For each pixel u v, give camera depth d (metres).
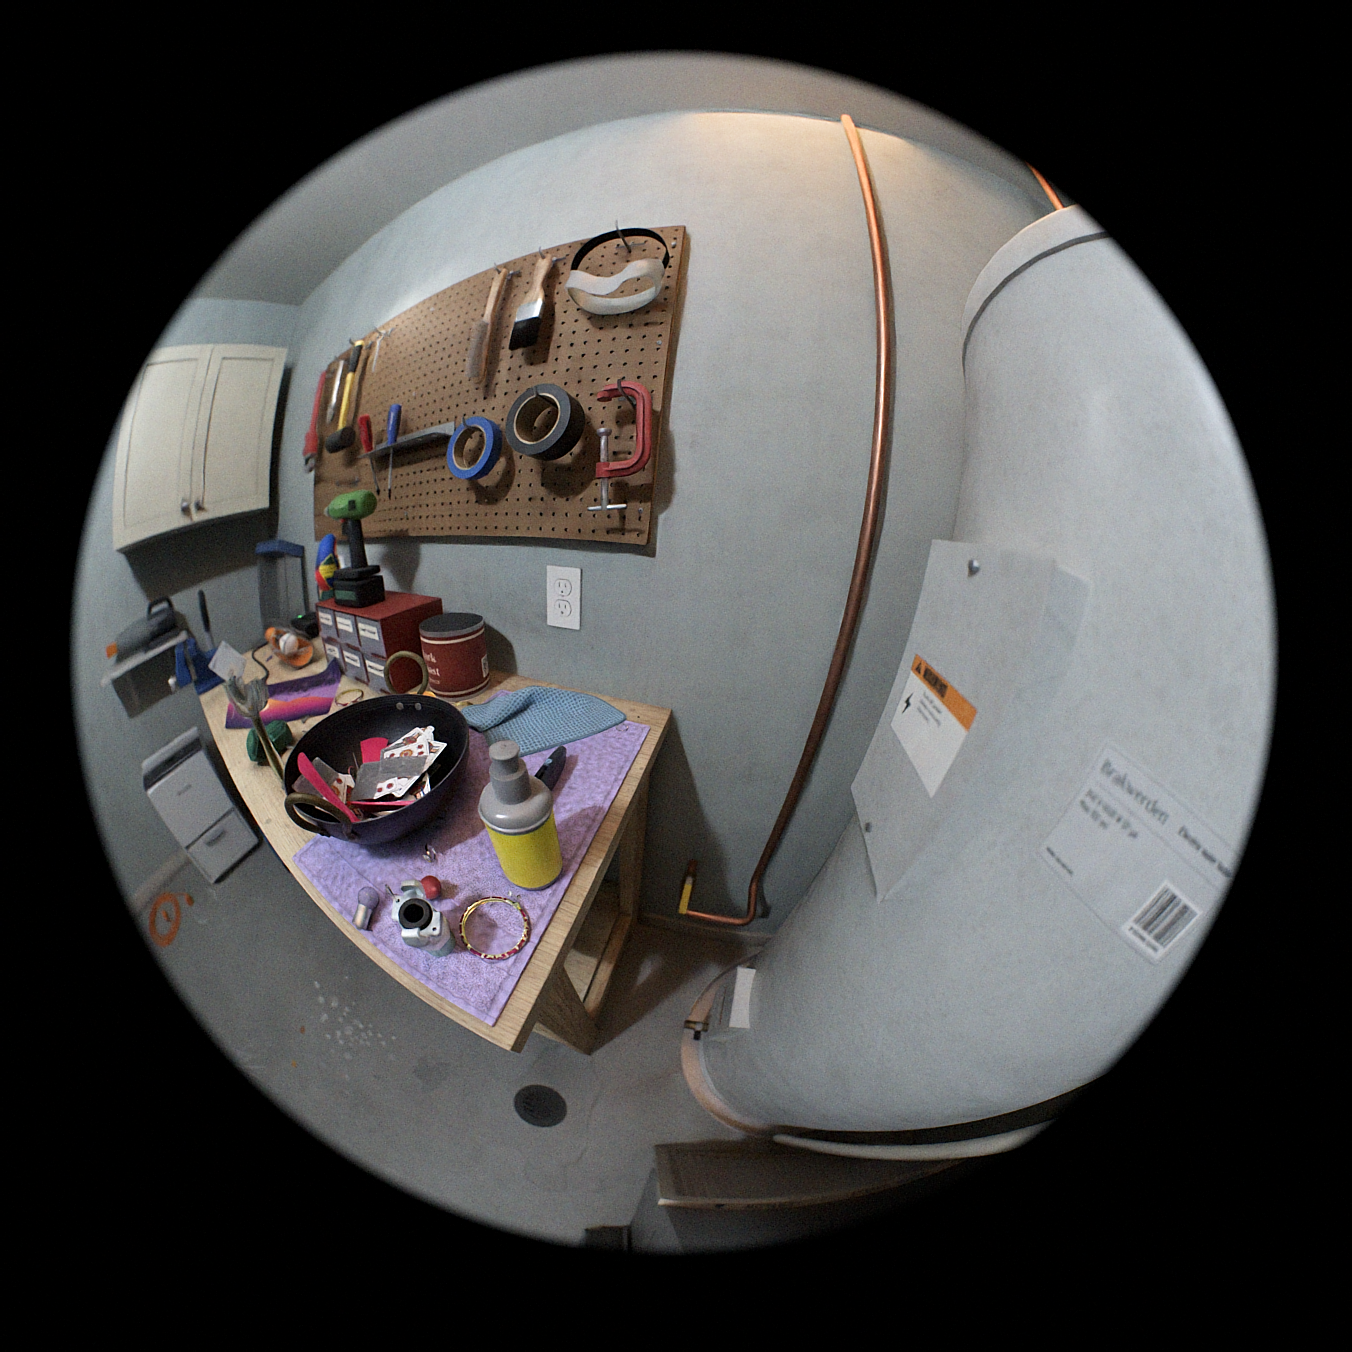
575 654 0.641
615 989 0.725
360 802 0.262
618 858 0.846
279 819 0.219
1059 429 0.080
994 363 0.116
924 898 0.159
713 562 0.529
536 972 0.196
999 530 0.149
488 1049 0.443
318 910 0.590
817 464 0.441
